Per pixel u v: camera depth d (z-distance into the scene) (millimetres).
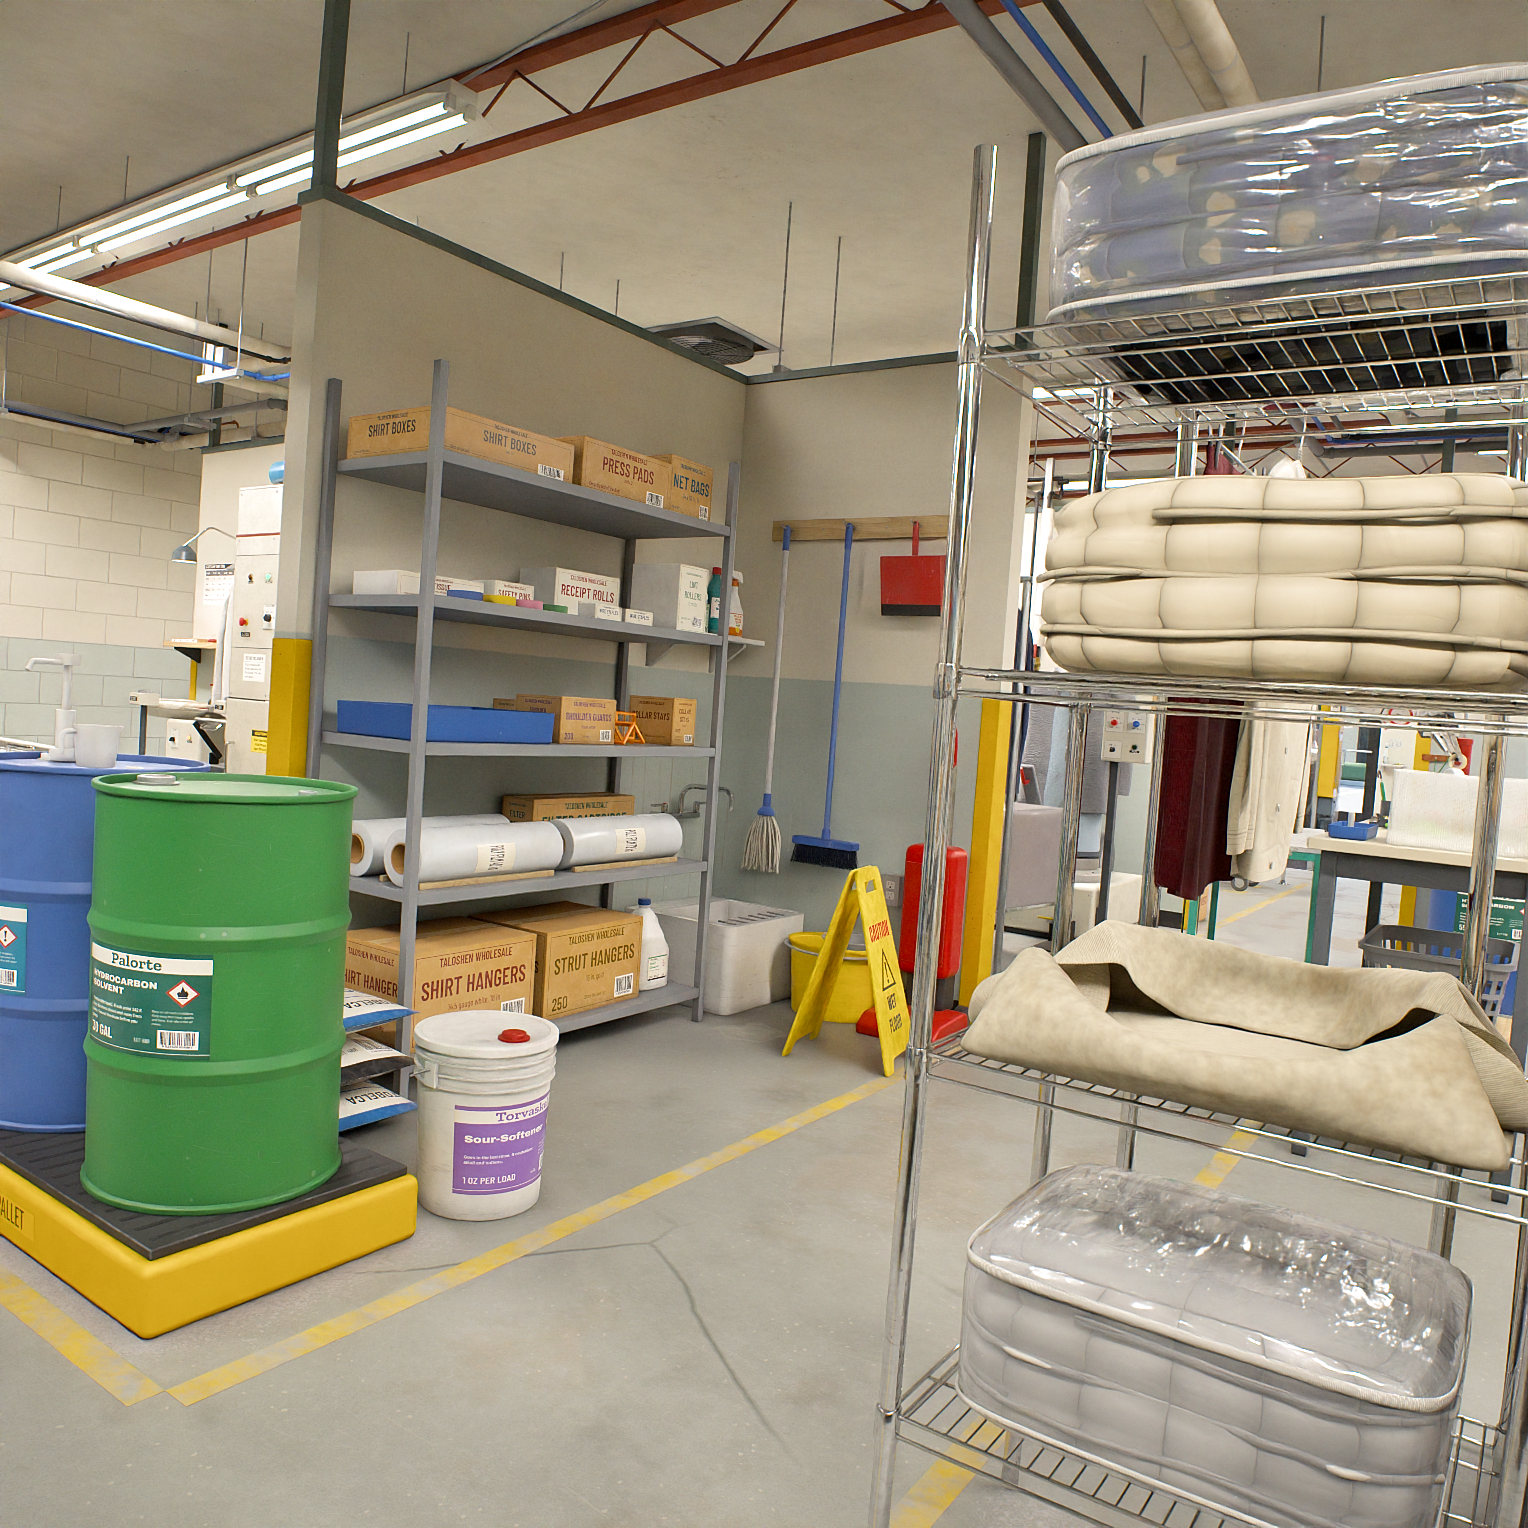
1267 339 1189
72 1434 1631
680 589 3896
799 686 4663
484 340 3674
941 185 4614
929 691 4342
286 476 3250
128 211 4560
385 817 3522
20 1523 1443
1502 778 1603
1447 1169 1631
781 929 4437
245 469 6847
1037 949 1316
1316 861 3544
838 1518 1592
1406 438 5558
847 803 4539
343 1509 1534
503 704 3739
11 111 4392
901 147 4322
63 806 2303
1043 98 2756
